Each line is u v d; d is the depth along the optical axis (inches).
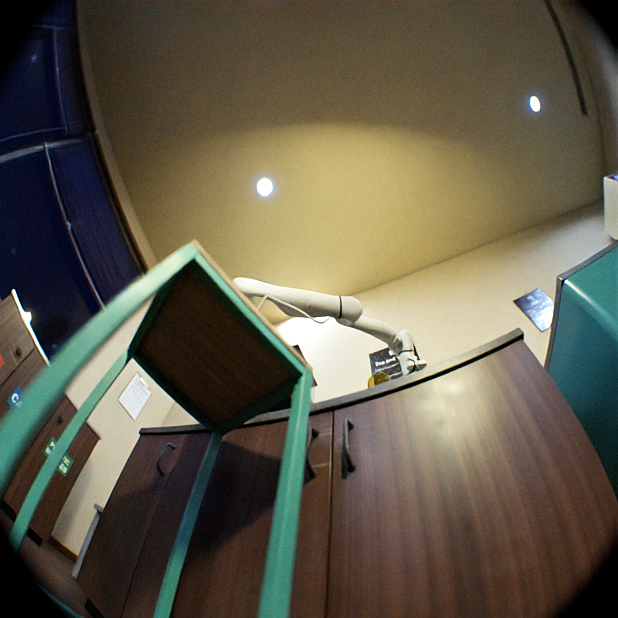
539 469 10.67
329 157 72.27
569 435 10.60
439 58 53.77
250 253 87.32
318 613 9.54
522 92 51.67
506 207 71.54
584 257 45.21
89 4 32.76
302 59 59.03
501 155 64.15
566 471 8.90
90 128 56.31
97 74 54.67
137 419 62.08
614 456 8.01
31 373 25.02
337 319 39.41
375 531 13.84
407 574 10.19
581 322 15.31
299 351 47.92
